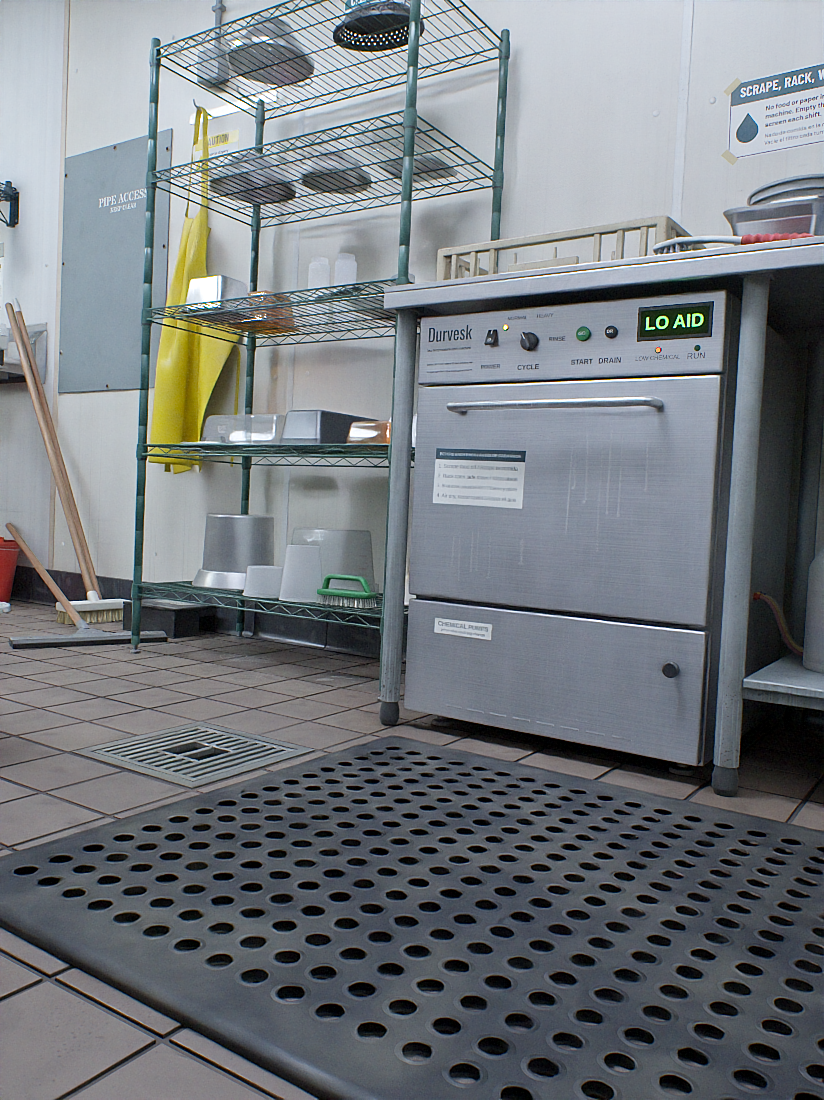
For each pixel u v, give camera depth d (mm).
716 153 2142
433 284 1762
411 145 2045
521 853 1176
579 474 1645
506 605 1771
